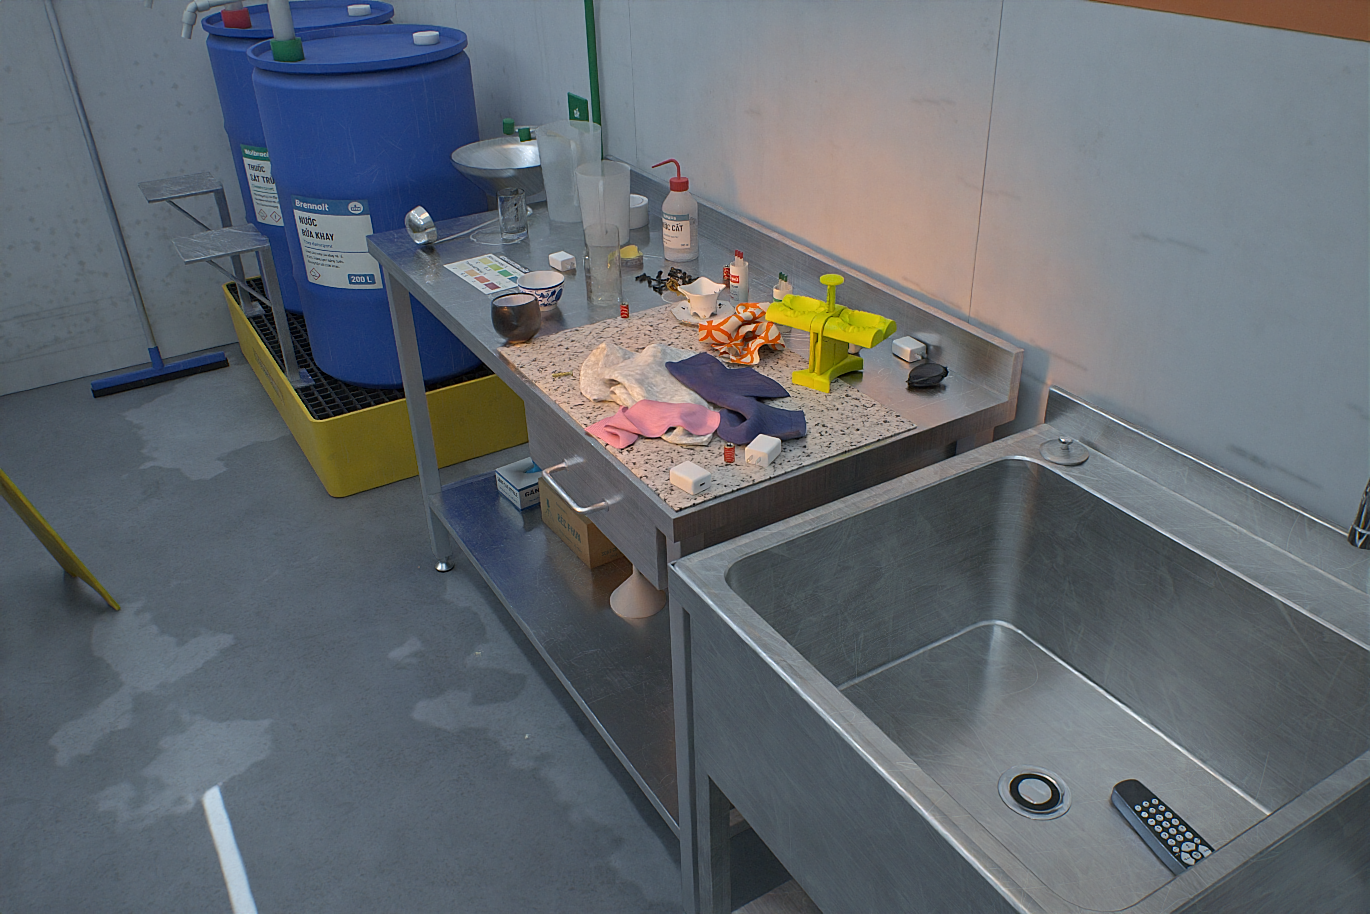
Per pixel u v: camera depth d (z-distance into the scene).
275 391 3.559
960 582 1.638
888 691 1.575
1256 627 1.323
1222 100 1.351
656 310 2.057
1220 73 1.343
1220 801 1.388
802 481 1.558
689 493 1.504
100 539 3.076
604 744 2.351
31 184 3.645
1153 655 1.470
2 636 2.719
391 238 2.455
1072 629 1.587
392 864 2.097
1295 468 1.406
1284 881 1.032
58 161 3.657
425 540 3.028
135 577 2.916
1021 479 1.588
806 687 1.174
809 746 1.197
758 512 1.539
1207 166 1.393
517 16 3.069
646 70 2.538
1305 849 1.028
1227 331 1.434
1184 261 1.460
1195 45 1.361
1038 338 1.724
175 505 3.218
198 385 3.897
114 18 3.569
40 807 2.242
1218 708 1.400
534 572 2.482
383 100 2.835
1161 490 1.488
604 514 1.708
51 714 2.476
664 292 2.139
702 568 1.364
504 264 2.292
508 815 2.192
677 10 2.353
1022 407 1.797
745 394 1.700
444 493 2.780
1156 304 1.517
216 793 2.262
